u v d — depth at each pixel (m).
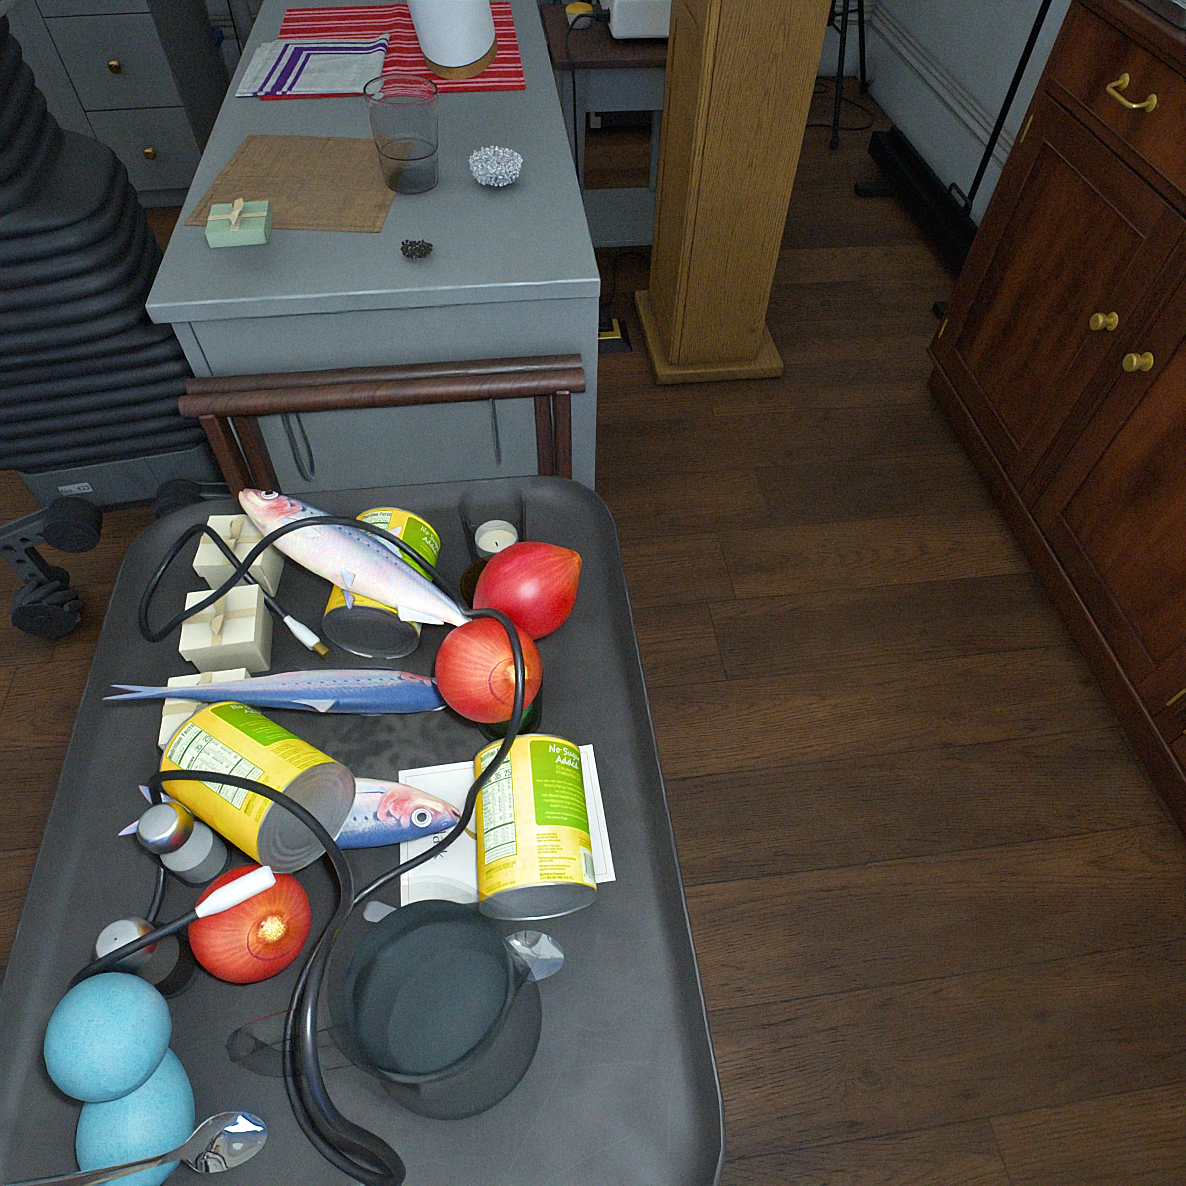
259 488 0.914
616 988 0.510
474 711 0.508
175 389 1.321
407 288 0.785
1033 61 2.287
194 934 0.465
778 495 1.843
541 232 0.853
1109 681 1.523
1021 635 1.622
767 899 1.296
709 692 1.526
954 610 1.656
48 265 1.099
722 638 1.602
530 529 0.743
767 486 1.860
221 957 0.458
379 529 0.609
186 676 0.587
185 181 2.486
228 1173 0.446
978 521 1.809
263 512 0.594
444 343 0.850
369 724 0.619
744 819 1.377
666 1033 0.495
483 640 0.503
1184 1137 1.104
